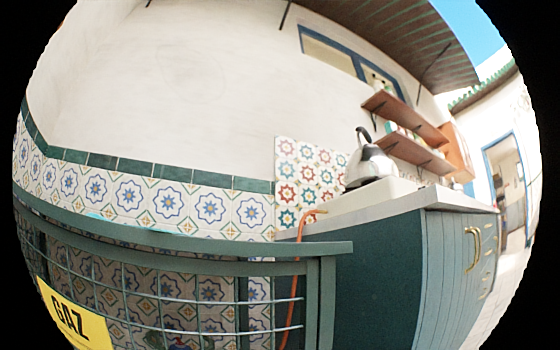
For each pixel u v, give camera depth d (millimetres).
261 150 902
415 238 305
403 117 1377
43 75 227
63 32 205
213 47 975
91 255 185
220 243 243
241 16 1169
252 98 968
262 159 891
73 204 494
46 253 338
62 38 233
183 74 852
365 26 1709
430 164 1421
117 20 697
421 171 1414
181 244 222
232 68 978
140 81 748
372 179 633
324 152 1034
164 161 716
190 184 735
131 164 652
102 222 184
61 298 113
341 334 393
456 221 393
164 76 807
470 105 2586
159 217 650
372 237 399
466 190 2661
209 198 748
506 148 3455
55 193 449
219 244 242
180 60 866
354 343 348
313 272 309
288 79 1114
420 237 295
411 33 1538
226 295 660
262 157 894
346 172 696
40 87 242
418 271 280
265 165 888
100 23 520
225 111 886
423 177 1480
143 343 448
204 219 718
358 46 1753
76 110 566
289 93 1079
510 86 1315
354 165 663
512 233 3073
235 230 752
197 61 905
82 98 590
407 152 1254
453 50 1420
